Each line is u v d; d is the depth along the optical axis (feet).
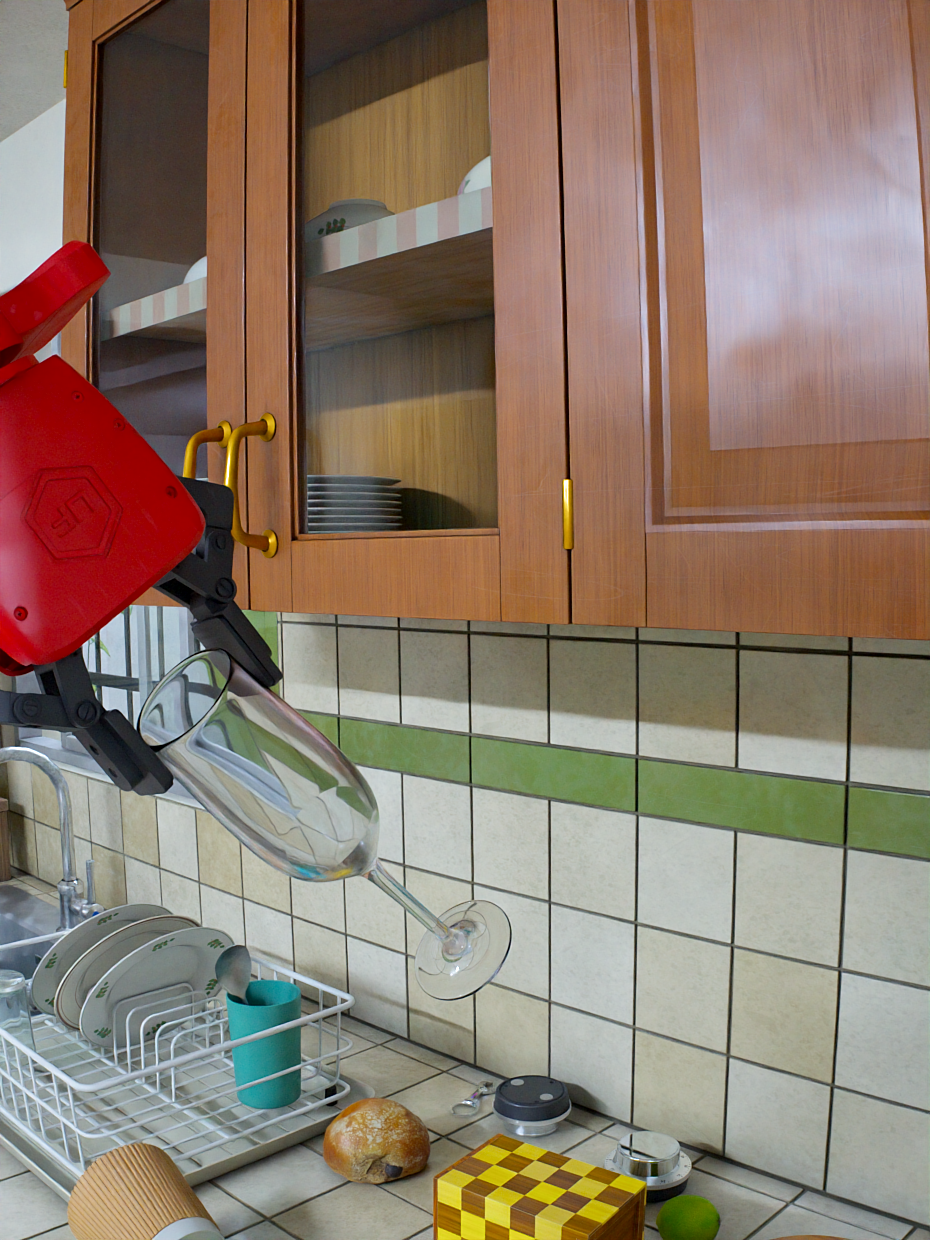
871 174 1.920
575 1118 3.825
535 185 2.451
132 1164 2.930
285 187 3.056
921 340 1.885
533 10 2.418
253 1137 3.675
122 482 1.512
